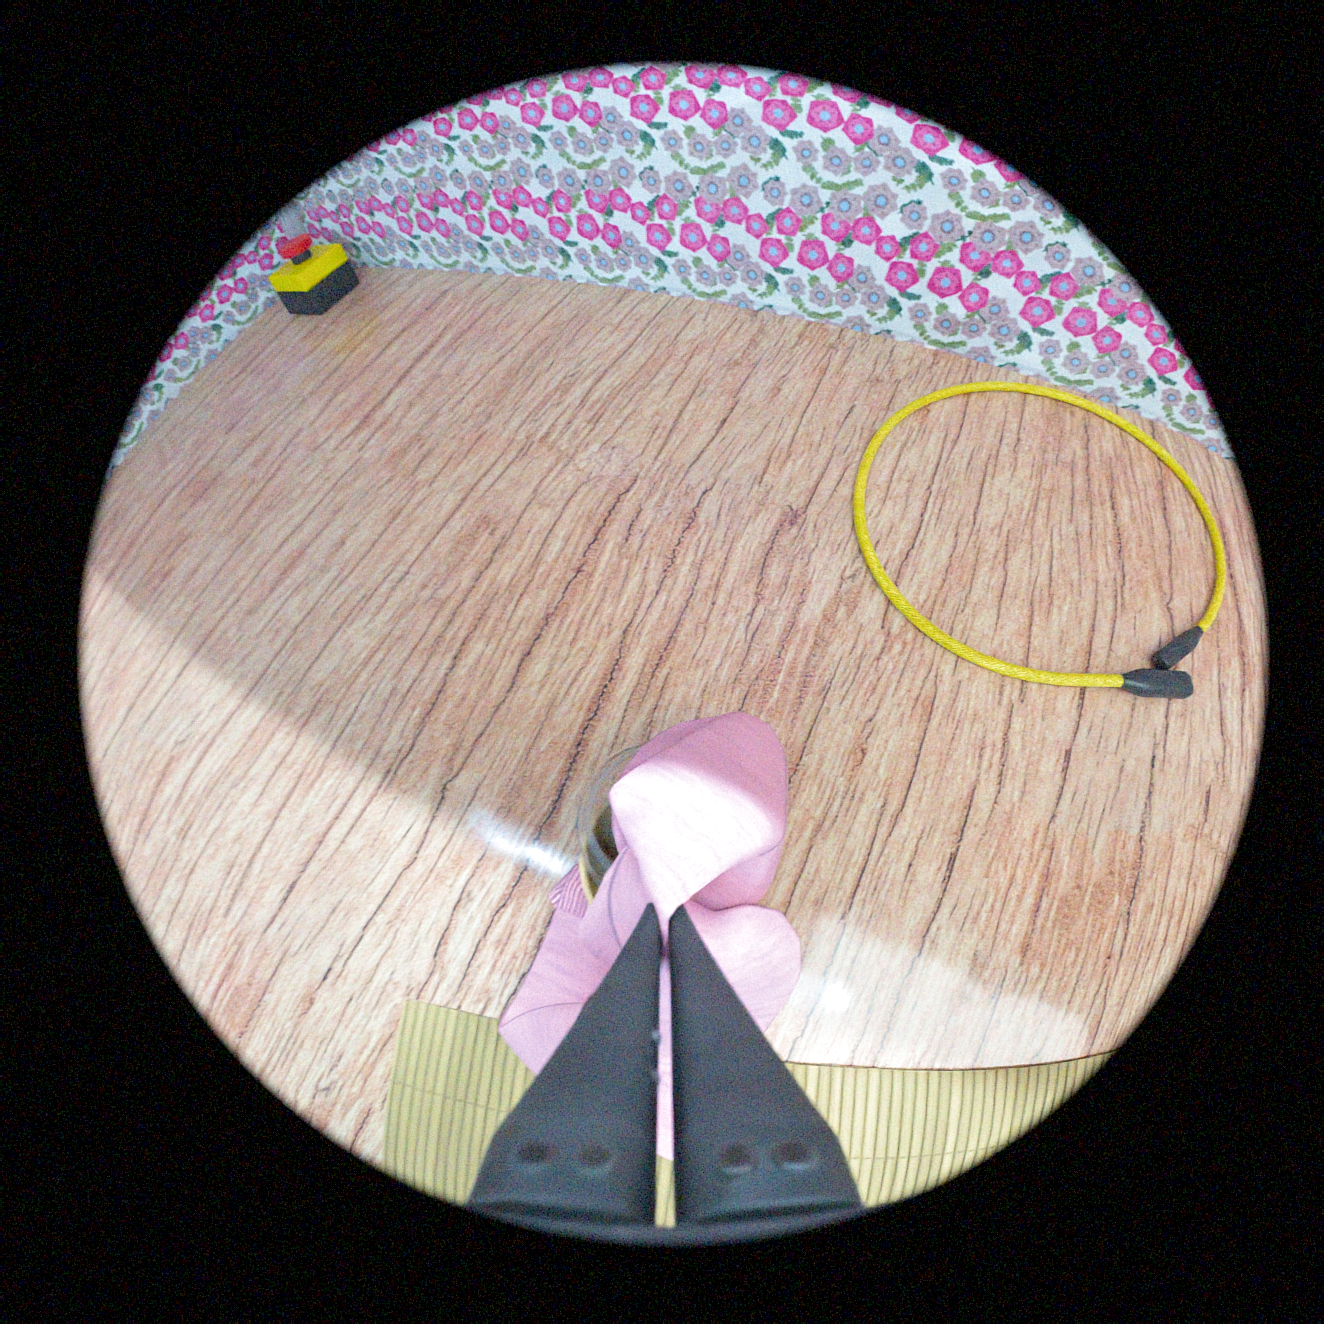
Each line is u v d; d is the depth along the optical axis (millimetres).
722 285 424
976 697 265
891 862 234
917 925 221
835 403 370
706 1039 66
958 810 241
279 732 291
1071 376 354
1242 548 289
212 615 336
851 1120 187
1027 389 358
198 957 234
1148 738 245
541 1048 178
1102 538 301
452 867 250
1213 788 228
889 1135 182
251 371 482
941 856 233
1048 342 342
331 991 226
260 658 316
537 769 268
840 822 244
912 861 233
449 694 292
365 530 355
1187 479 310
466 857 251
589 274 465
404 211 468
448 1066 207
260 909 245
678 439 365
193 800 275
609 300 457
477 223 456
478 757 274
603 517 339
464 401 409
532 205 421
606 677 288
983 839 234
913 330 386
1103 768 241
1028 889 222
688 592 308
